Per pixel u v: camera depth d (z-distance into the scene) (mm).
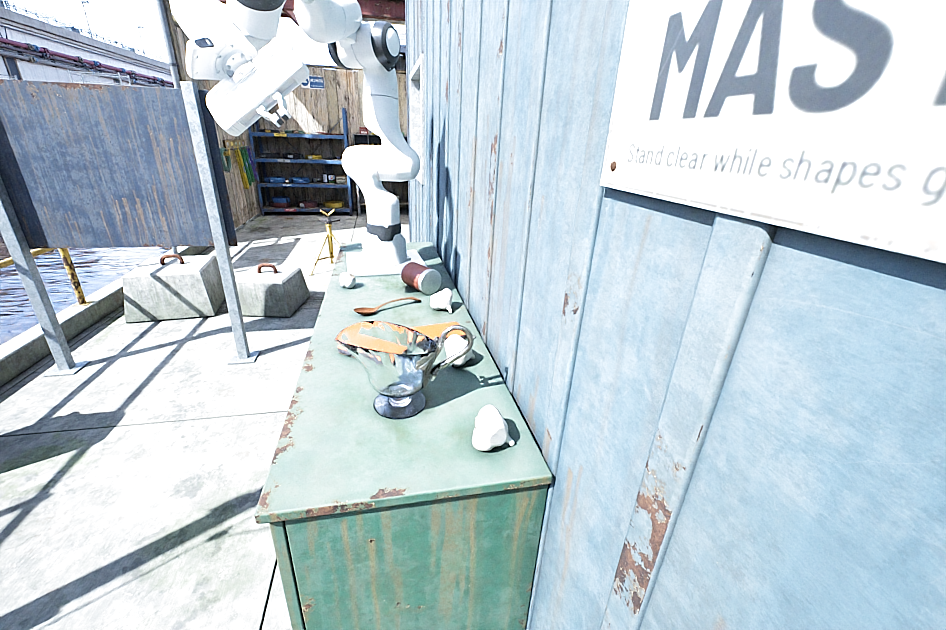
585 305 467
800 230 214
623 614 405
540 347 609
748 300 255
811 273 220
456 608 652
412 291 1203
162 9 4323
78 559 1441
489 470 565
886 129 176
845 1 189
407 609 629
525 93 623
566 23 482
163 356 2736
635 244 370
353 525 537
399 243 1405
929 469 175
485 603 663
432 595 627
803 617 232
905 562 185
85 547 1483
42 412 2165
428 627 658
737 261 257
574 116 473
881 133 178
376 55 1117
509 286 745
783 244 234
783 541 242
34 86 2014
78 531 1540
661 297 339
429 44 1640
